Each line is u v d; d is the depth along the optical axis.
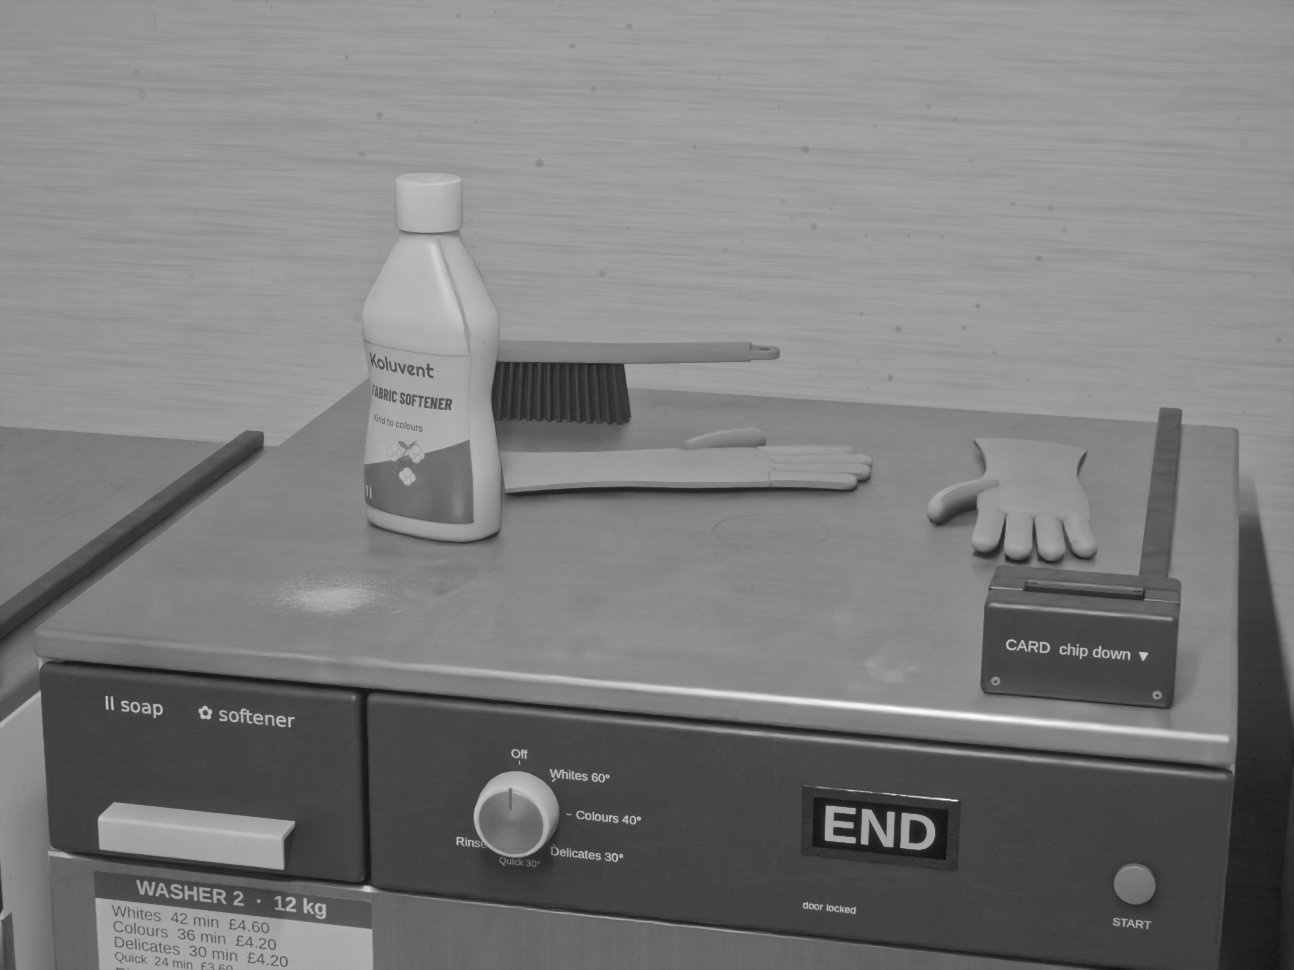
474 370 1.871
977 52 2.311
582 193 2.428
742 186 2.393
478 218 2.457
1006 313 2.372
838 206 2.378
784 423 2.236
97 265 2.558
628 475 2.029
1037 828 1.599
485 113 2.427
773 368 2.435
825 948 1.661
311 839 1.715
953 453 2.151
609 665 1.664
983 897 1.620
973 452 2.154
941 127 2.337
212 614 1.750
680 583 1.823
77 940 1.785
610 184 2.420
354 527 1.940
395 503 1.915
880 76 2.336
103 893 1.769
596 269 2.446
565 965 1.706
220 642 1.698
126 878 1.761
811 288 2.405
